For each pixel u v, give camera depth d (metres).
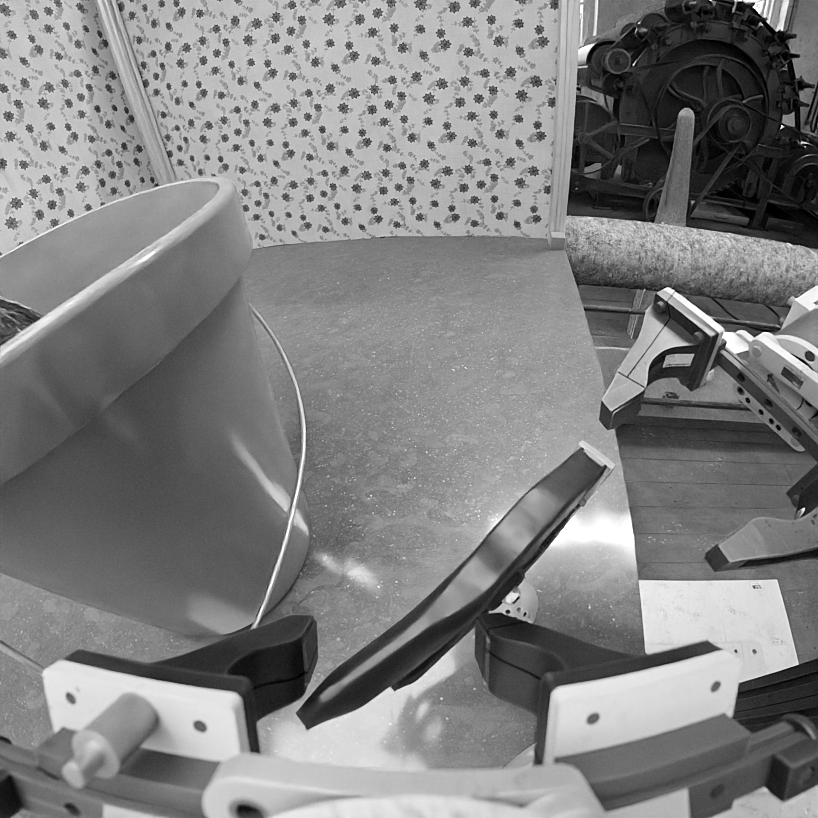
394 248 0.751
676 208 1.284
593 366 0.457
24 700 0.222
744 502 1.106
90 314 0.092
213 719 0.053
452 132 0.621
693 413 1.401
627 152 2.717
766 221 2.763
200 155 0.699
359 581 0.304
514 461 0.373
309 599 0.295
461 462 0.379
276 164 0.706
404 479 0.371
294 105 0.617
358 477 0.377
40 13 0.360
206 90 0.595
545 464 0.367
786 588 0.881
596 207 3.110
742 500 1.113
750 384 0.165
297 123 0.643
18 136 0.403
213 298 0.139
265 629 0.110
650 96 2.453
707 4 1.707
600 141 2.835
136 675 0.057
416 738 0.218
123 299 0.101
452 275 0.646
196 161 0.711
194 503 0.170
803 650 0.751
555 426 0.398
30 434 0.087
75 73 0.459
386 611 0.285
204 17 0.492
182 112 0.629
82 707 0.051
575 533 0.314
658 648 0.486
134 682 0.055
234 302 0.176
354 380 0.478
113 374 0.104
